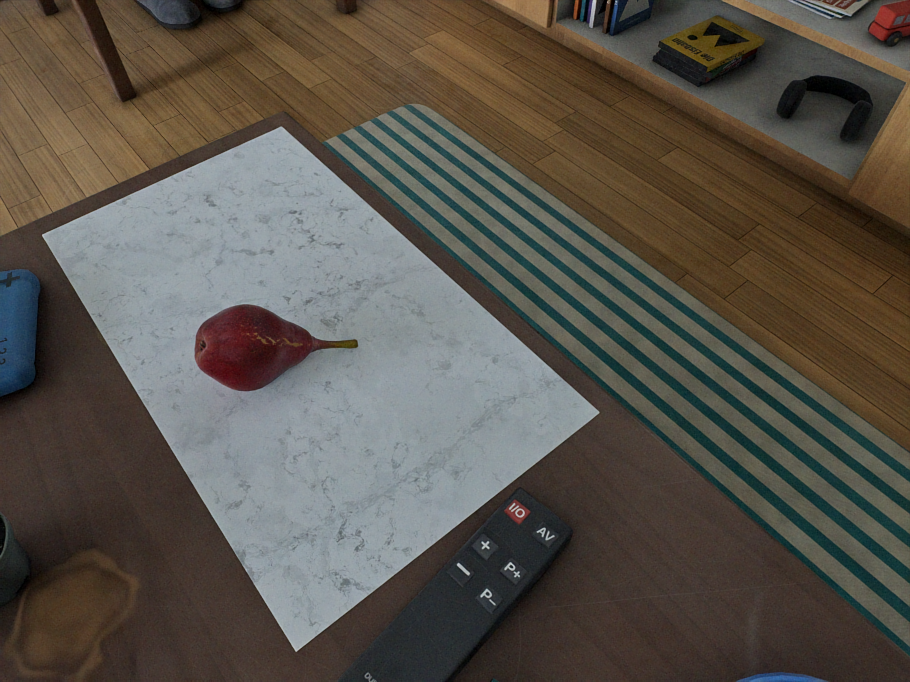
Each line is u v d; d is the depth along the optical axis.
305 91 1.585
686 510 0.469
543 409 0.522
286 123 0.766
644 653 0.413
